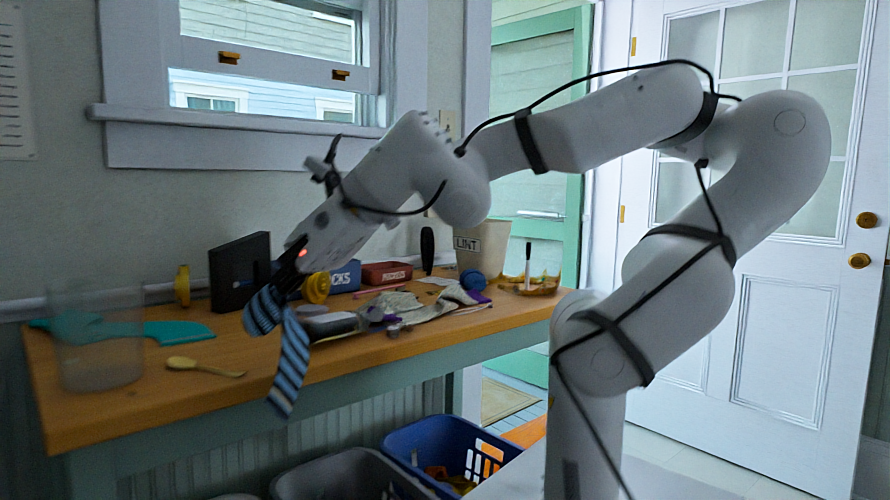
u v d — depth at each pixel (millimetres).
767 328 2058
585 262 2670
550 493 648
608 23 2495
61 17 1009
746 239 563
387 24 1514
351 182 621
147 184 1142
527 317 1164
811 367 1956
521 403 2735
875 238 1772
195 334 943
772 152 531
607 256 2607
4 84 963
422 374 1011
